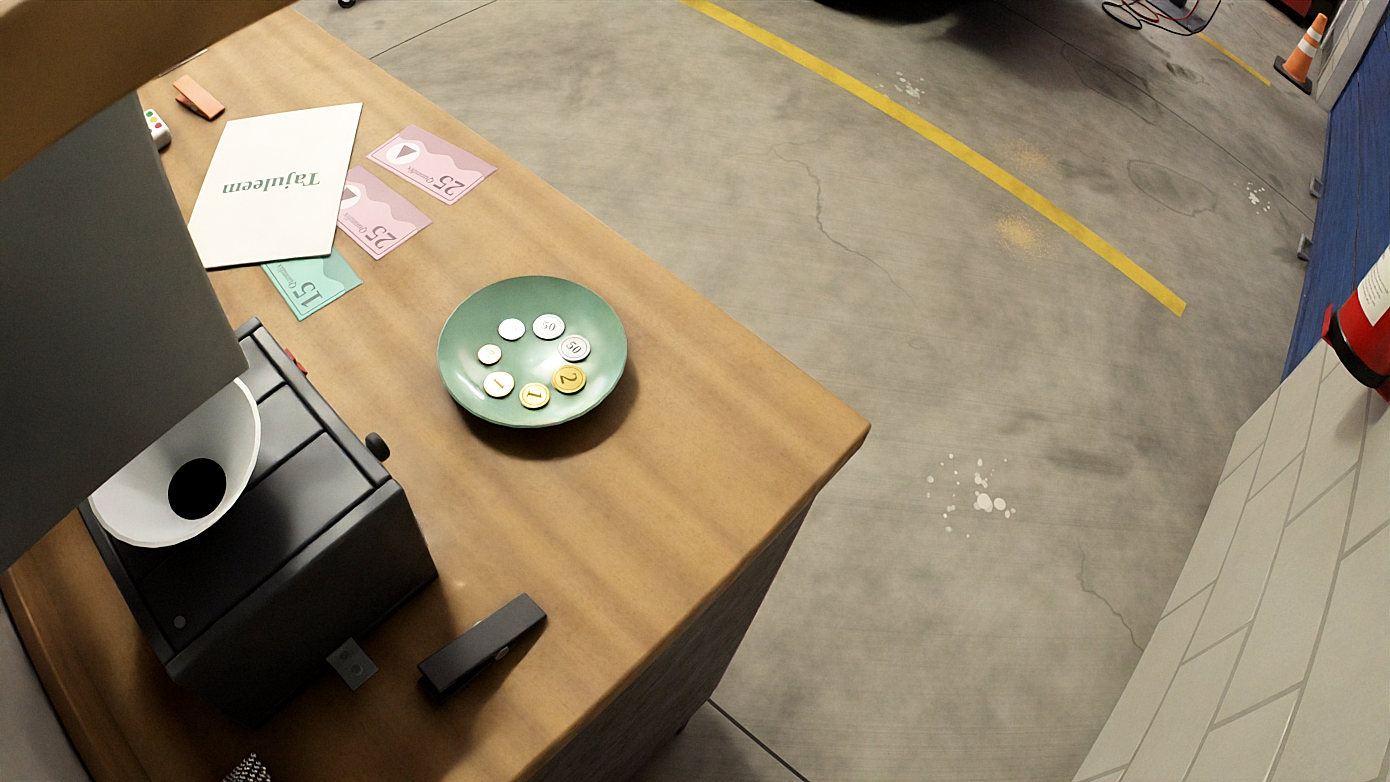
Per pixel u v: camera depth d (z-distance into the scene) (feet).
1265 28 12.311
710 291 6.342
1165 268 7.195
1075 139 8.258
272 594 1.321
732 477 2.045
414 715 1.626
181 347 0.746
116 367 0.683
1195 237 7.582
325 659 1.608
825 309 6.353
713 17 8.764
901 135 7.798
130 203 0.597
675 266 6.457
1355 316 3.133
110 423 0.711
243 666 1.359
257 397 1.546
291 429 1.514
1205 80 9.977
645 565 1.891
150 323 0.693
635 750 3.244
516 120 7.358
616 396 2.149
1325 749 2.033
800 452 2.104
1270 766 2.340
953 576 5.154
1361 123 8.030
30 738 1.073
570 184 6.898
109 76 0.301
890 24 9.167
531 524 1.921
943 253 6.870
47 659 1.323
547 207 2.524
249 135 2.632
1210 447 5.972
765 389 2.206
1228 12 12.229
